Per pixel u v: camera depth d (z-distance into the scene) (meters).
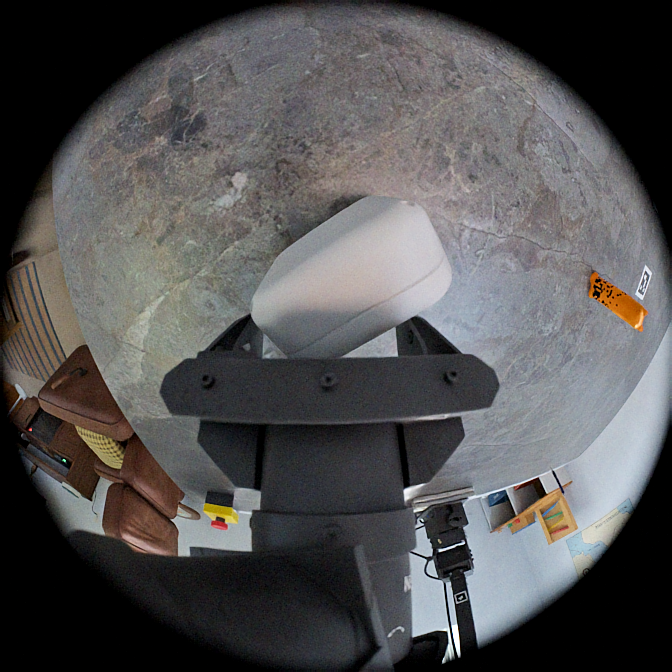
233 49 0.094
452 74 0.115
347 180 0.172
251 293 0.219
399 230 0.093
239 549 1.365
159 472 0.893
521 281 0.226
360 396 0.069
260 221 0.185
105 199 0.147
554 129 0.129
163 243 0.183
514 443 0.430
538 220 0.188
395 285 0.106
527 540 1.340
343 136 0.152
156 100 0.107
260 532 0.062
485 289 0.230
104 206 0.150
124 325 0.223
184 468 0.399
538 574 1.007
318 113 0.140
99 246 0.170
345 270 0.101
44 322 0.979
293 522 0.059
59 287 0.887
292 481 0.070
